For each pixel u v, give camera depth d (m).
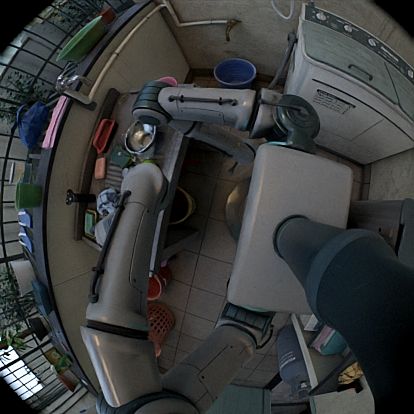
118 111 0.604
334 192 0.203
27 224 0.454
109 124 0.567
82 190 0.605
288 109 0.227
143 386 0.083
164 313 1.296
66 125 0.426
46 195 0.427
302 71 0.430
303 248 0.115
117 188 0.615
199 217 1.281
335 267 0.066
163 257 0.729
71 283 0.619
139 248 0.175
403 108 0.241
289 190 0.217
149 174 0.254
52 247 0.497
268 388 1.247
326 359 0.588
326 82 0.413
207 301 1.309
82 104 0.443
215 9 0.432
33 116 0.331
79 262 0.677
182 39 0.744
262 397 1.116
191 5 0.400
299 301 0.220
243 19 0.491
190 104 0.264
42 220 0.425
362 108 0.427
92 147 0.587
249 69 0.921
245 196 1.160
